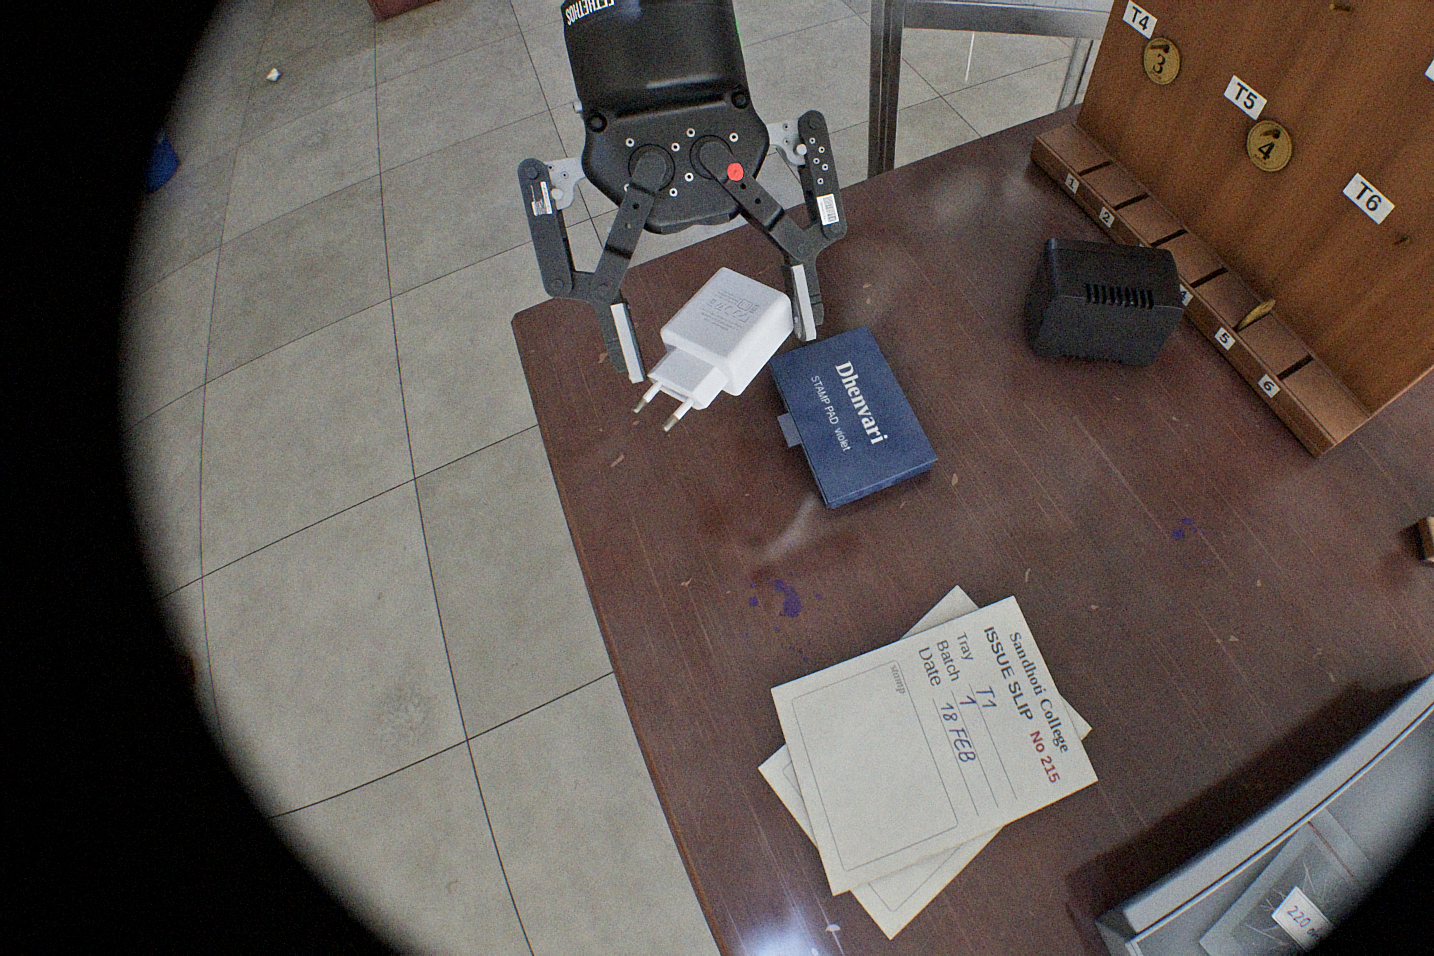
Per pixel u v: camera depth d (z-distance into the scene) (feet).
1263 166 1.336
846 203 1.777
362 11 8.474
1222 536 1.267
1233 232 1.495
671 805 1.027
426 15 8.237
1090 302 1.321
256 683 3.728
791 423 1.348
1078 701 1.111
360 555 4.248
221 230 6.077
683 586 1.227
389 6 8.149
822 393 1.382
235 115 7.271
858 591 1.221
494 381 5.018
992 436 1.393
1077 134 1.815
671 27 0.788
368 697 3.744
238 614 3.973
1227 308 1.480
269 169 6.579
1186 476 1.338
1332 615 1.172
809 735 1.076
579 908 3.182
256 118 7.174
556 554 4.280
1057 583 1.225
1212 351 1.507
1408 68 0.975
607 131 0.868
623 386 1.467
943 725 1.083
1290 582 1.211
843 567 1.245
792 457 1.370
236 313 5.446
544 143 6.580
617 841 3.379
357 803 3.394
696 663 1.153
